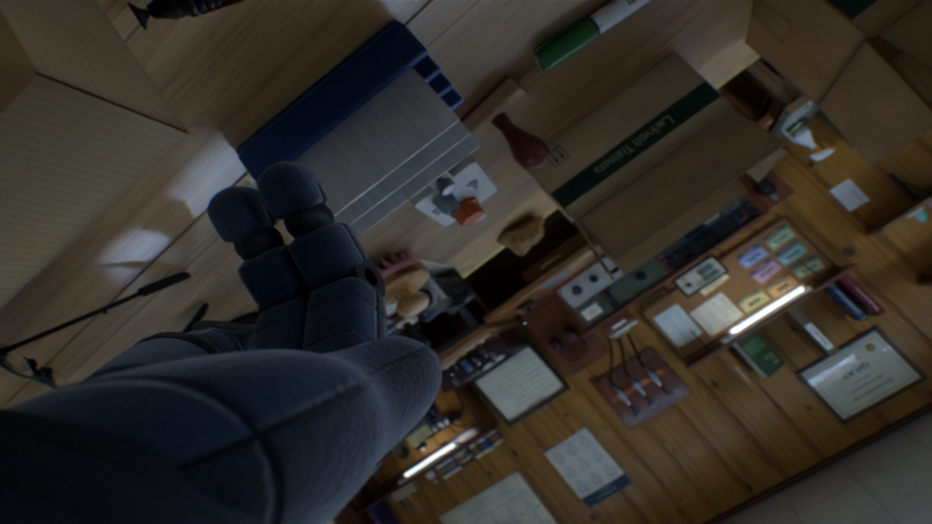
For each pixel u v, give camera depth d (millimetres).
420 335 850
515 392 3143
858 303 2524
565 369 2923
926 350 2516
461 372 2802
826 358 2638
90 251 318
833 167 2664
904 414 2539
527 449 3150
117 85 155
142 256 352
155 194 308
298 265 163
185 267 392
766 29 585
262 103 294
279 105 303
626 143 563
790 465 2696
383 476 3460
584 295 2754
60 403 57
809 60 562
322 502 65
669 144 551
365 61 295
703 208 689
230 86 271
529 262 3102
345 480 69
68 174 158
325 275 161
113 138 157
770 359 2640
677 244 2611
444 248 699
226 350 148
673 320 2888
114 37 178
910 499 1973
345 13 272
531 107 486
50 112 138
